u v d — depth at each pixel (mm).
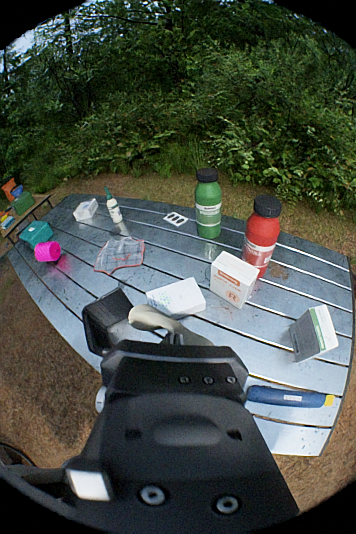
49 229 656
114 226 635
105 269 487
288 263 434
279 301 370
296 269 420
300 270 415
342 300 329
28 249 655
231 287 342
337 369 229
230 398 78
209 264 466
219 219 484
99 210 742
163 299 374
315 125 798
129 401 57
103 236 605
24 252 647
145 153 2162
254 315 360
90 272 500
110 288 453
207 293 412
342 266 394
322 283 375
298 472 282
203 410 50
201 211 458
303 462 330
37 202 1160
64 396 803
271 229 302
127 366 102
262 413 222
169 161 2067
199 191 421
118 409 53
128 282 460
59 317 406
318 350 206
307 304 349
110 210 600
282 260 443
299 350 267
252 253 356
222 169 1882
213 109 1571
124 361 107
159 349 127
